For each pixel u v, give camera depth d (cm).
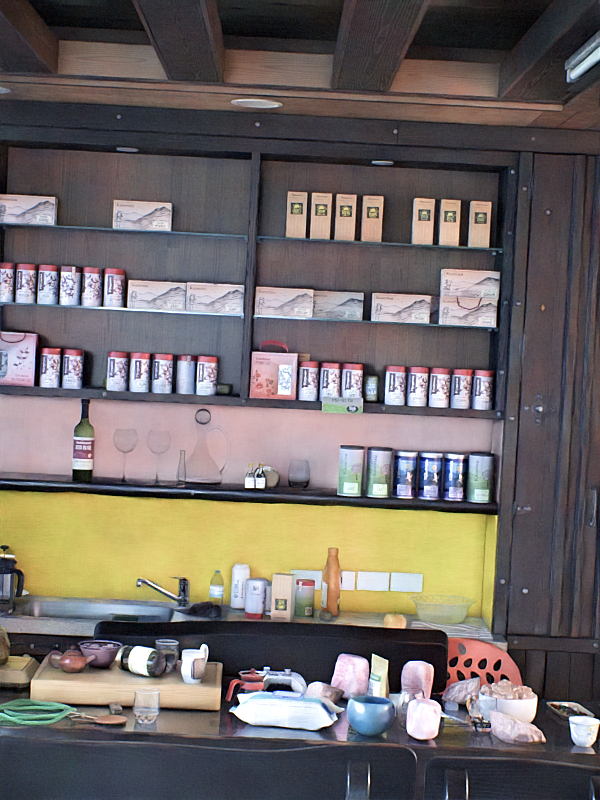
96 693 495.2
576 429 636.1
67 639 621.6
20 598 663.3
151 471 671.0
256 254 663.0
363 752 371.4
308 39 663.5
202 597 672.7
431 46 665.0
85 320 666.3
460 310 640.2
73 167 663.7
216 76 560.5
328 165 664.8
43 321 666.1
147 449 670.6
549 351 634.8
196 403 638.1
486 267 667.2
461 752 468.3
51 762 370.7
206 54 515.5
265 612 651.8
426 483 647.1
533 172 632.0
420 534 672.7
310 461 671.6
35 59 543.5
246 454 671.2
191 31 476.0
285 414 670.7
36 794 371.0
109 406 669.8
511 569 638.0
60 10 628.1
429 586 673.6
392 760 371.5
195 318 666.7
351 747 371.3
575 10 397.1
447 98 576.2
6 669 510.7
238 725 480.9
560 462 634.9
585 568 638.3
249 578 637.5
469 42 651.6
